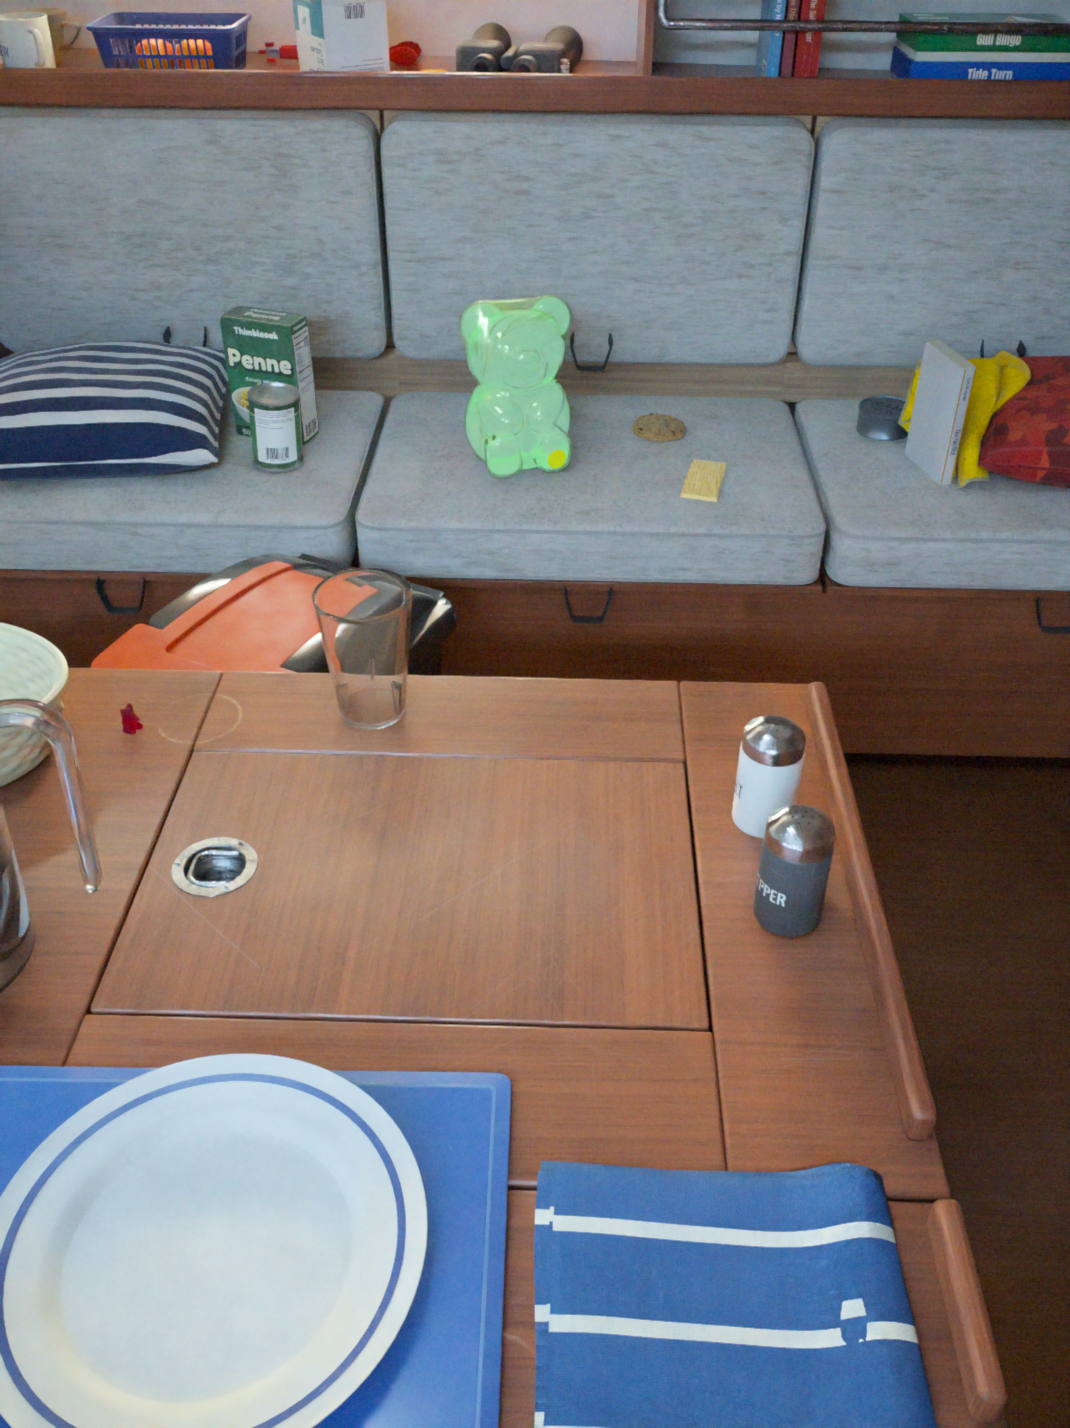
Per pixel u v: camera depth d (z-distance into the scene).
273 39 2.257
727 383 2.236
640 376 2.233
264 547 1.800
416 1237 0.596
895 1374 0.558
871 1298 0.585
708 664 1.918
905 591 1.818
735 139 1.931
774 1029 0.725
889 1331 0.574
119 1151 0.639
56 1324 0.573
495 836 0.855
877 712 1.962
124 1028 0.722
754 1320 0.585
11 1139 0.656
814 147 1.941
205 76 1.952
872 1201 0.621
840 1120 0.676
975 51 1.942
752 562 1.790
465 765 0.916
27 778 0.901
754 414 2.077
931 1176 0.649
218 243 2.041
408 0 2.206
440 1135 0.659
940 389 1.825
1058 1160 1.474
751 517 1.791
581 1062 0.705
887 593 1.821
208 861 0.850
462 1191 0.634
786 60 1.960
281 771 0.909
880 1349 0.567
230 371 1.925
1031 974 1.703
